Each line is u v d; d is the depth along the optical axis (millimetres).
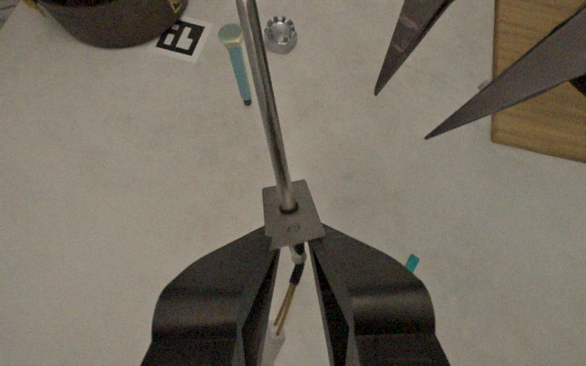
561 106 442
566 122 434
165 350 63
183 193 384
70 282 344
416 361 61
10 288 339
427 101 447
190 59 447
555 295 370
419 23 105
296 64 455
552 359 348
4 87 416
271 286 114
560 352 350
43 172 382
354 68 458
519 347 350
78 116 409
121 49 446
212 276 76
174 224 371
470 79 464
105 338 329
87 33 411
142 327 334
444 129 109
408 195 400
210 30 465
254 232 115
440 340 347
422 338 66
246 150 407
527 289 371
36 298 337
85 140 398
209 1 483
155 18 422
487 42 489
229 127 416
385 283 71
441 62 471
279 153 110
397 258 373
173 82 433
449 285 367
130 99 421
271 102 102
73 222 365
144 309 340
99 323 333
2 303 334
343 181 401
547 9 501
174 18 449
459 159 420
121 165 391
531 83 95
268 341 136
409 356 62
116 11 384
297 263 136
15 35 443
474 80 464
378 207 392
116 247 359
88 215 369
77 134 400
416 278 73
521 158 426
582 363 348
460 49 481
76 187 379
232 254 91
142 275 351
